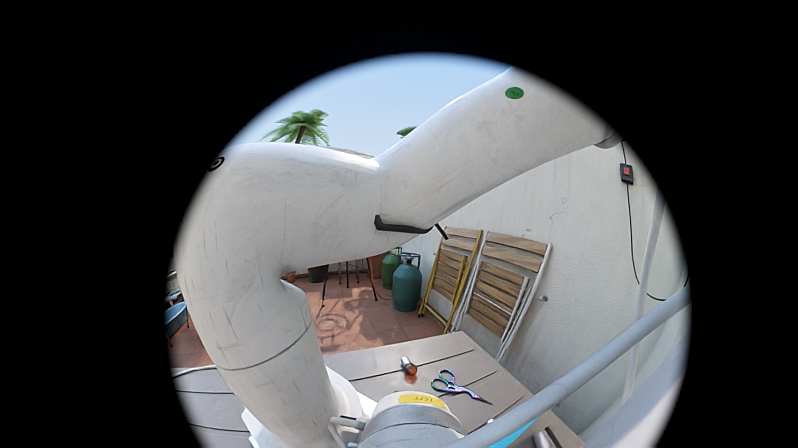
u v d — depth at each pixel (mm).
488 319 988
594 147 238
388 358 326
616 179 237
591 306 506
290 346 68
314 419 88
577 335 575
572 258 555
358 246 92
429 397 139
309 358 84
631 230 260
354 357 311
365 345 1180
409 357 338
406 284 1570
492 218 921
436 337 419
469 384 292
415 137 69
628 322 352
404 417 83
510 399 260
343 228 73
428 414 88
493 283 930
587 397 504
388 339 1288
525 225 736
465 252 1204
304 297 85
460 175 74
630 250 302
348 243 84
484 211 964
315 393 89
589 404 488
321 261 83
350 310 1614
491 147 57
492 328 960
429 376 298
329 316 1453
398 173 79
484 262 974
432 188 83
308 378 83
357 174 63
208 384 119
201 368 128
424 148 69
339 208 63
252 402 52
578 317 568
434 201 89
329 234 69
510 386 288
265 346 53
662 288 195
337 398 134
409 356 340
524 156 55
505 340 854
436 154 69
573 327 593
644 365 261
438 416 89
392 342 1262
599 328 477
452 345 393
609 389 409
